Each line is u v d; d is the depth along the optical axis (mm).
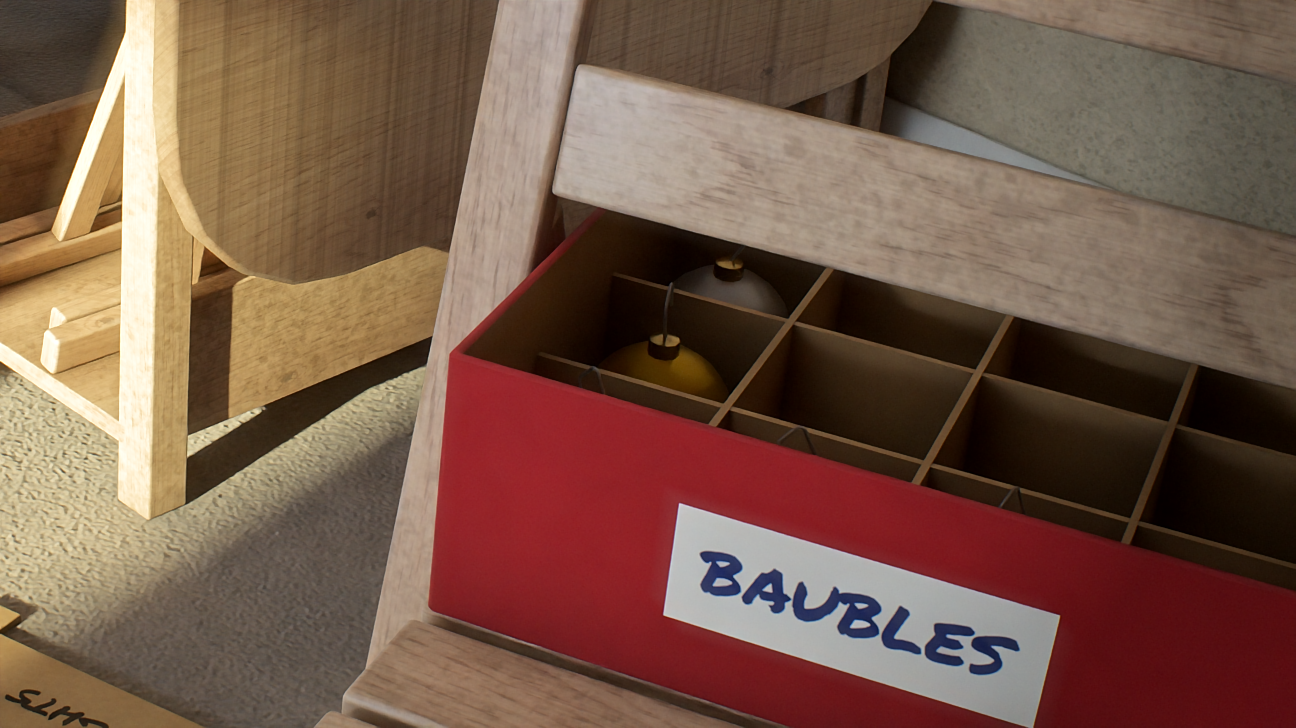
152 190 1611
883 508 768
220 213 1583
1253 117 1969
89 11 2593
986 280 835
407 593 935
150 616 1614
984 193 833
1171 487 881
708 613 813
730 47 1916
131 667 1561
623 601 828
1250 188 1987
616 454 808
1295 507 861
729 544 799
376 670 835
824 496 777
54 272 1909
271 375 1767
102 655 1571
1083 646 752
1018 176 828
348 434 1840
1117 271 815
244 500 1750
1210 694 736
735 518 795
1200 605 728
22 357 1786
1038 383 974
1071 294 823
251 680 1556
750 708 819
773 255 1010
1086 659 753
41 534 1694
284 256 1640
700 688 826
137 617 1612
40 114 1950
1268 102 1955
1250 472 864
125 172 1628
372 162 1669
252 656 1580
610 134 889
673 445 796
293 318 1762
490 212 909
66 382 1756
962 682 777
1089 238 819
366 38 1621
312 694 1546
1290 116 1942
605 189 892
